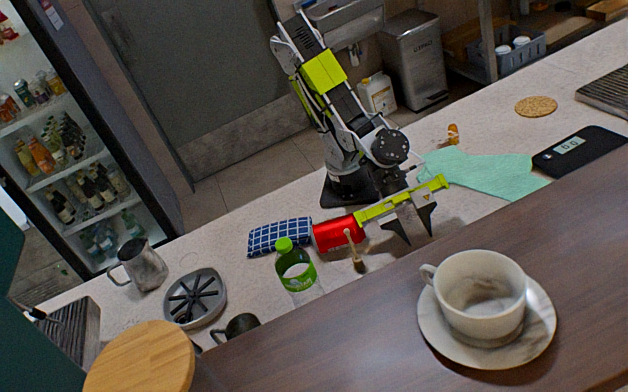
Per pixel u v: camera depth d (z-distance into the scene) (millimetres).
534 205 593
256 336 609
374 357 518
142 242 1103
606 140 863
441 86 2715
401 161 805
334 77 891
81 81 2038
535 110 1033
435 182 850
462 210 899
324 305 605
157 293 1070
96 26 2449
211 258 1093
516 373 442
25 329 676
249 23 2729
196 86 2849
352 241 912
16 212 2332
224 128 3031
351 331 557
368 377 502
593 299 467
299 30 891
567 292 485
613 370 408
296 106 3067
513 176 905
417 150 1104
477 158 993
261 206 1178
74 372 747
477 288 516
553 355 441
